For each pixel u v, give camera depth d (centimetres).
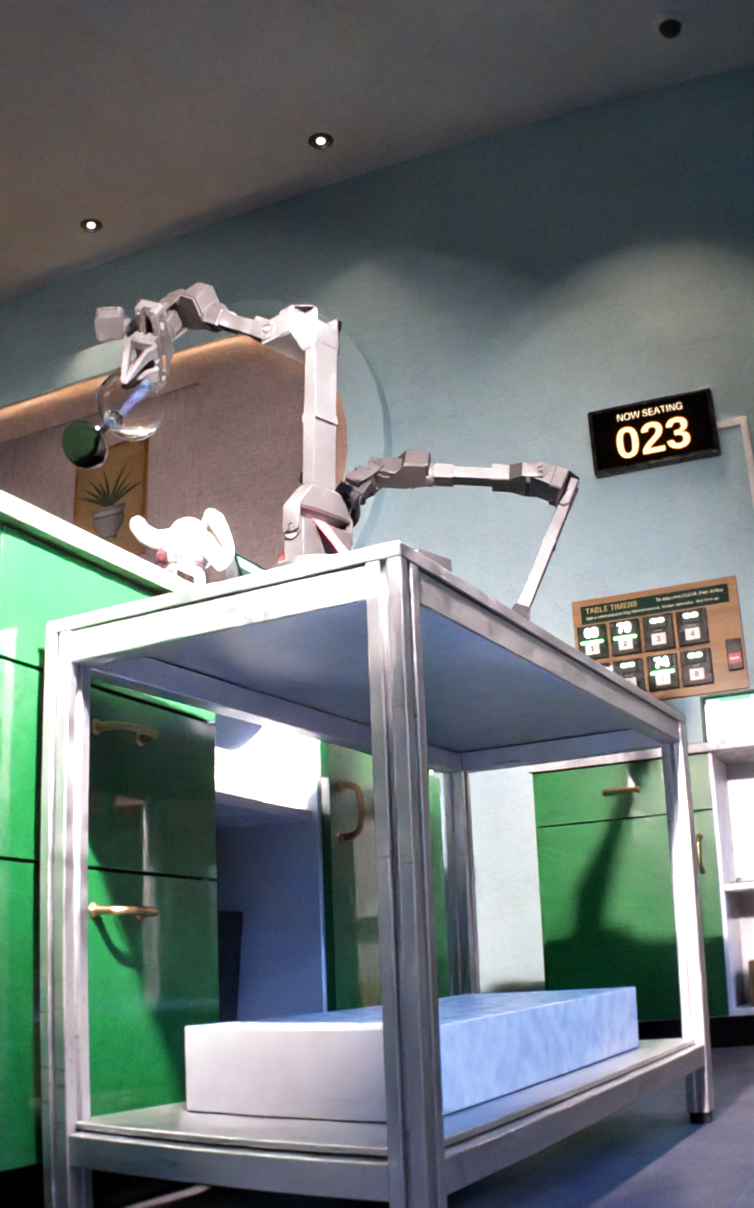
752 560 364.4
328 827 200.4
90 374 500.3
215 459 464.3
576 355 409.0
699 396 380.3
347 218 469.3
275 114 432.6
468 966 211.9
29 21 372.8
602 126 428.1
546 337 416.0
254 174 468.8
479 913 374.6
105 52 392.1
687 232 401.9
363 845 211.1
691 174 406.7
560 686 154.2
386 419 431.7
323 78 414.0
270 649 144.7
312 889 197.7
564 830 335.2
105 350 500.0
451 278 439.9
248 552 446.1
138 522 189.2
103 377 503.3
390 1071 100.5
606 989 182.1
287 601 118.3
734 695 345.1
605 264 412.9
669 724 196.9
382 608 112.8
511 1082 135.5
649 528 382.0
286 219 483.4
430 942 104.6
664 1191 135.9
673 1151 162.3
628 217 413.6
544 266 423.6
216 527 186.4
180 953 153.1
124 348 167.2
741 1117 186.5
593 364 405.3
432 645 145.9
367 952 205.6
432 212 451.7
